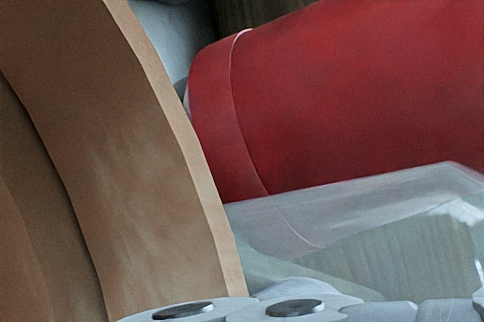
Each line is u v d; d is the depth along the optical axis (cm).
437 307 12.8
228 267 20.4
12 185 20.9
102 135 20.8
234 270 20.4
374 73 37.9
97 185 21.1
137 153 20.7
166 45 55.0
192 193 20.5
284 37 40.2
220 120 39.9
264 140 39.4
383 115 37.9
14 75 20.7
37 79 20.7
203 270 20.5
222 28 60.4
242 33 43.1
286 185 39.6
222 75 40.5
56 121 21.0
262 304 14.0
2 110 20.9
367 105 38.0
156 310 15.3
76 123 20.9
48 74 20.6
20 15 20.1
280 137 39.2
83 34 20.1
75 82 20.6
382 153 38.3
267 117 39.3
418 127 37.7
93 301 21.3
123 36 20.0
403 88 37.5
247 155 39.5
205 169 20.6
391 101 37.7
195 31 58.4
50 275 20.9
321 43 39.1
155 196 20.7
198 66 41.5
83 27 20.1
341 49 38.6
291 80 39.1
